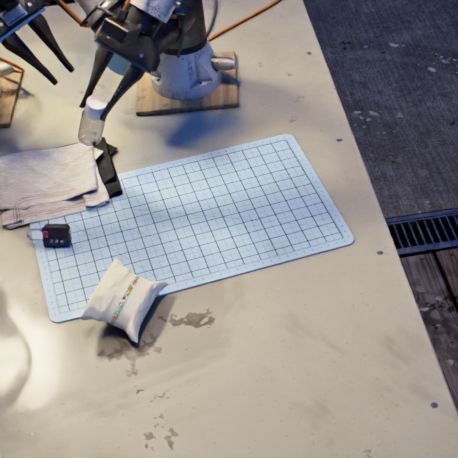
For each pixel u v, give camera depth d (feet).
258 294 4.739
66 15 6.950
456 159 10.069
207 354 4.466
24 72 6.400
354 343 4.468
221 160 5.552
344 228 5.056
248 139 5.704
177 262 4.931
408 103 10.878
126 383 4.363
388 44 11.846
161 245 5.034
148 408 4.250
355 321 4.570
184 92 5.970
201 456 4.046
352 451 4.024
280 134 5.724
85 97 5.130
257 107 5.948
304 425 4.136
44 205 5.304
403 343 4.452
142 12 5.013
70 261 4.980
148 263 4.937
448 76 11.245
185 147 5.678
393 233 9.482
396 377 4.305
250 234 5.061
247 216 5.171
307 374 4.345
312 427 4.126
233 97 5.990
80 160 5.517
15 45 5.019
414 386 4.261
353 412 4.174
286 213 5.172
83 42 6.651
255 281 4.808
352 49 11.804
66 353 4.518
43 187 5.394
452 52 11.630
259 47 6.477
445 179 9.833
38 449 4.118
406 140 10.362
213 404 4.247
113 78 6.285
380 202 9.618
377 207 5.180
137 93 6.087
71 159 5.527
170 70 5.932
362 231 5.043
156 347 4.516
